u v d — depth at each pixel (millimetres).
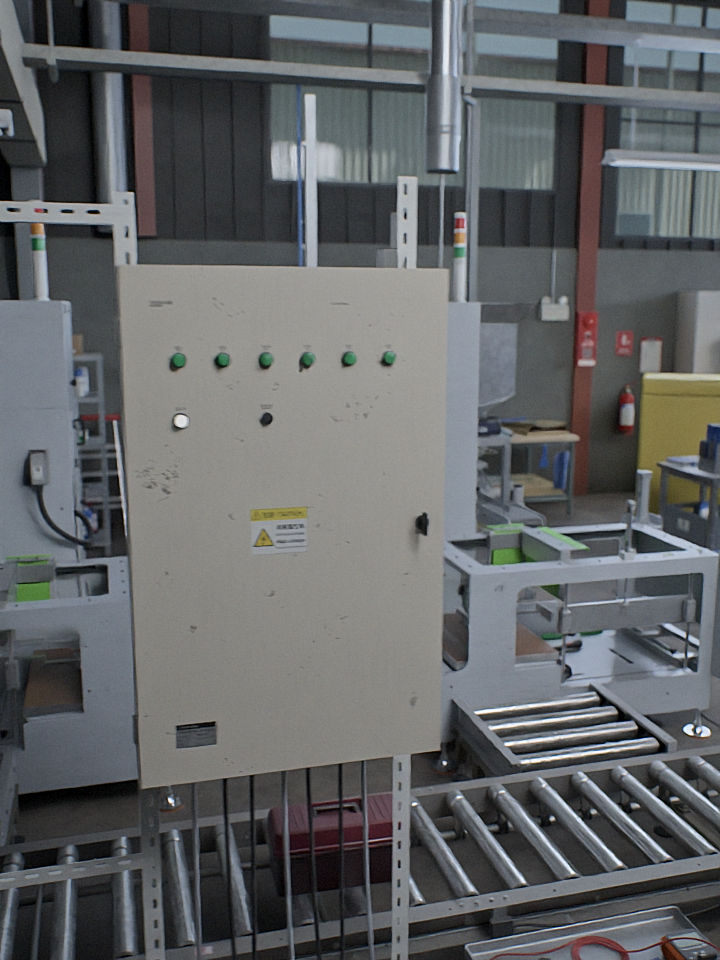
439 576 1931
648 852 2735
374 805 2608
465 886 2551
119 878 2584
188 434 1743
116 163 7465
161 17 7672
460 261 4155
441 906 2480
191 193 7971
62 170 7671
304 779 3736
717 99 6070
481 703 3796
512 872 2615
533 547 4139
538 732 3781
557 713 3640
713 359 9198
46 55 4985
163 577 1777
